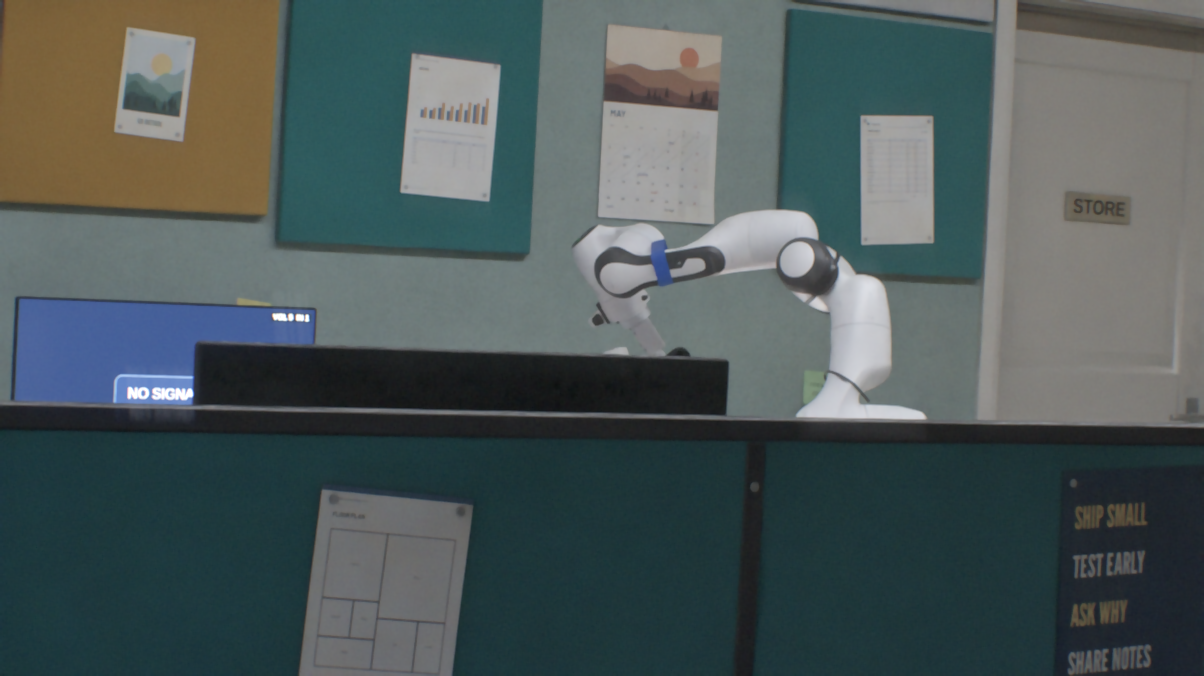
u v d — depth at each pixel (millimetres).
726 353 6083
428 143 5645
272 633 2292
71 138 5245
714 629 2521
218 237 5445
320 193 5526
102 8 5263
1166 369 6992
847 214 6201
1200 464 2828
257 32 5436
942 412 6404
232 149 5422
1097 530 2755
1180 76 6958
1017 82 6688
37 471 2177
